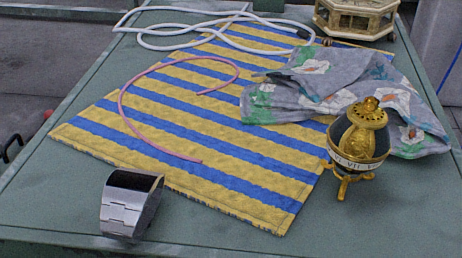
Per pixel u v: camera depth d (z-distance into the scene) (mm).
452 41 2067
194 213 428
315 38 746
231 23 787
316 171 473
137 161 483
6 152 862
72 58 2655
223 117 553
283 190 449
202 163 482
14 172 473
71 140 512
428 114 511
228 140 515
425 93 617
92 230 410
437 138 505
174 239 402
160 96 591
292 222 420
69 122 541
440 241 404
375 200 445
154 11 846
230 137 520
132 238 370
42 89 2364
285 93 562
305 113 544
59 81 2434
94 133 523
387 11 698
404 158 499
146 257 392
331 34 709
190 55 690
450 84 2196
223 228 413
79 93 606
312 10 859
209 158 489
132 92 599
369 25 690
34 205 434
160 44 729
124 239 373
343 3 695
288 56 691
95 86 618
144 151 497
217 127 536
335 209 435
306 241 402
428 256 390
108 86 619
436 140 496
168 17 823
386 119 404
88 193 448
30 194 446
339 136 412
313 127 539
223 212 429
